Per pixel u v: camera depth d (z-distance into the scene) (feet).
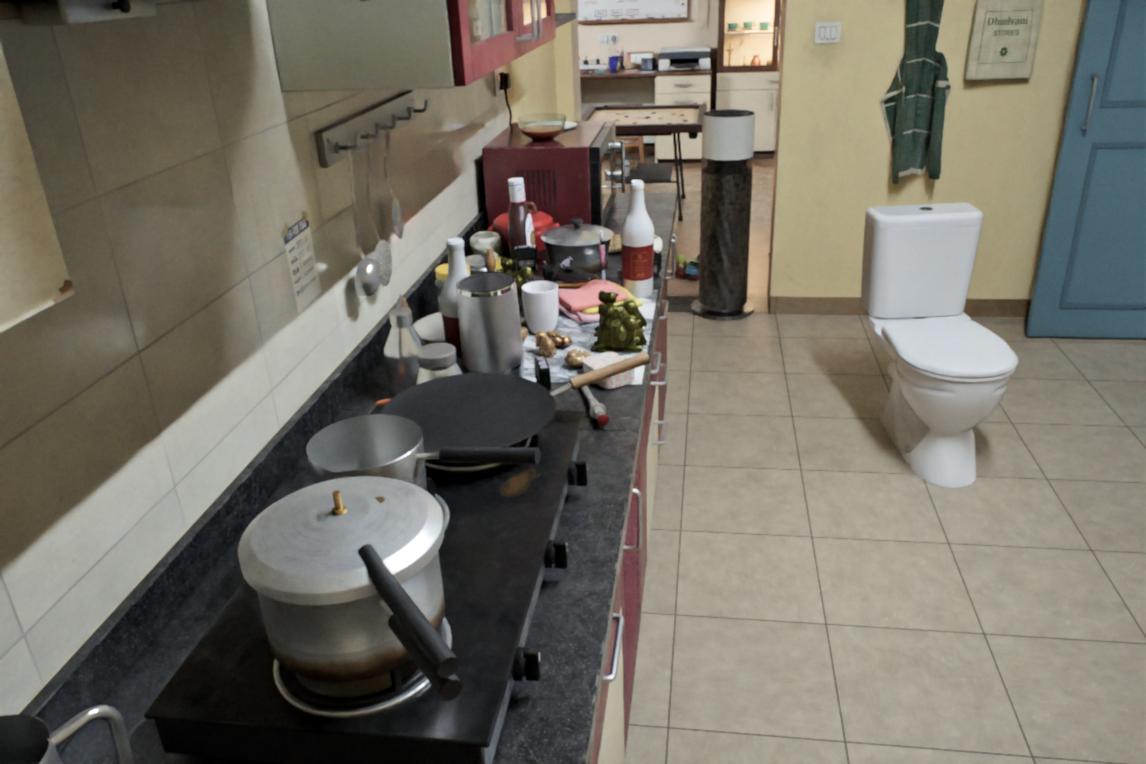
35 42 3.142
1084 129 11.896
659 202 10.171
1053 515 9.215
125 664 3.614
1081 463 10.104
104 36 3.496
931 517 9.268
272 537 2.975
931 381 9.301
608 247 8.004
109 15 3.210
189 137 4.082
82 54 3.377
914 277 10.265
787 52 12.944
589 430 5.329
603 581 4.035
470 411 4.726
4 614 3.066
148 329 3.818
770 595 8.248
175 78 3.965
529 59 11.588
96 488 3.515
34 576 3.200
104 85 3.504
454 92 8.247
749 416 11.436
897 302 10.403
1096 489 9.617
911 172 13.159
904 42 12.675
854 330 13.861
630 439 5.211
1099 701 6.953
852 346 13.309
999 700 7.002
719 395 12.011
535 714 3.339
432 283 7.511
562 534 4.377
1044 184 13.218
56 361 3.282
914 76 12.611
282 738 3.051
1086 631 7.659
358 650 2.926
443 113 7.926
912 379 9.507
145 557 3.836
